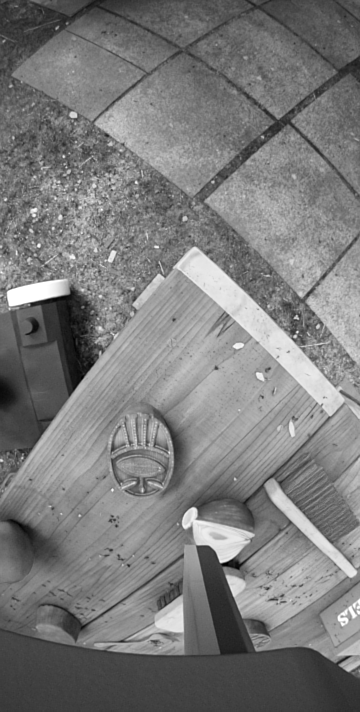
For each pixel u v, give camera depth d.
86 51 0.682
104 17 0.621
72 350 0.955
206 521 0.280
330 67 0.758
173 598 0.364
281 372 0.293
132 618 0.400
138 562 0.356
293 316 1.098
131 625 0.408
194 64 0.749
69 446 0.294
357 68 0.757
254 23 0.675
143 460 0.268
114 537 0.338
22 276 0.951
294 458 0.329
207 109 0.822
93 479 0.309
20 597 0.369
